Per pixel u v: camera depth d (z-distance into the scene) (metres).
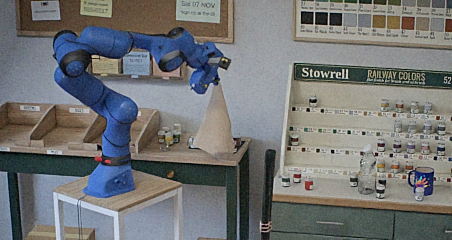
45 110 4.678
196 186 4.728
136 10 4.463
